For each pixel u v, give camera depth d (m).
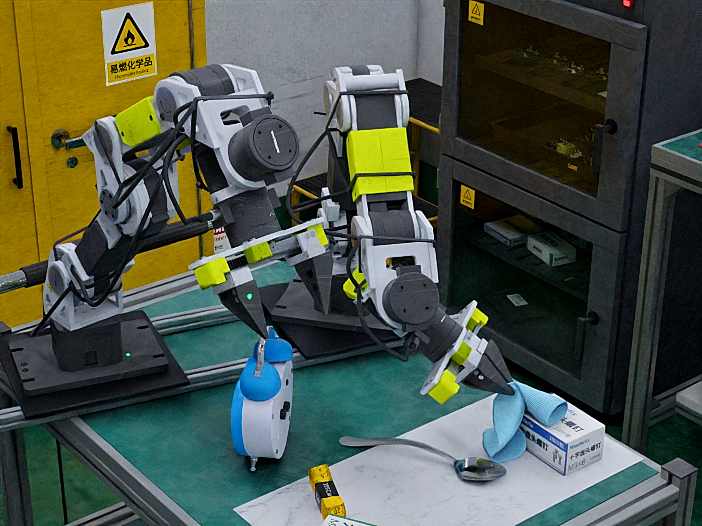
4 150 3.045
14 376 1.774
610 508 1.566
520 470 1.642
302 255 1.457
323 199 1.711
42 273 1.999
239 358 1.870
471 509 1.574
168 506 1.577
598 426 1.642
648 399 3.079
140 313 1.924
